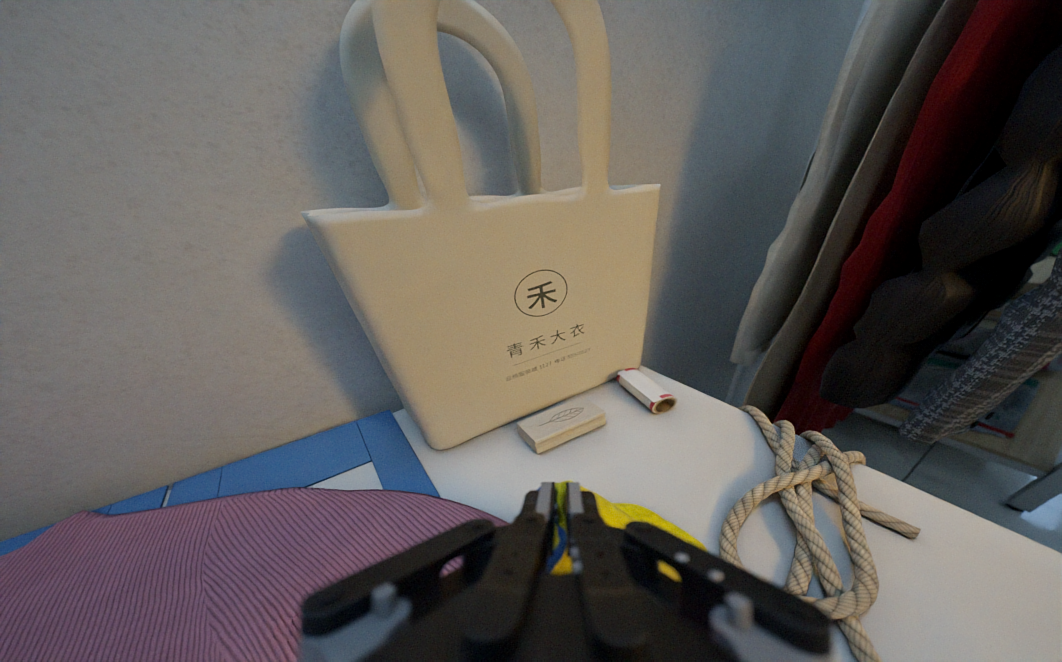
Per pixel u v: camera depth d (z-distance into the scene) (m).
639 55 0.416
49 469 0.316
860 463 0.323
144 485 0.364
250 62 0.259
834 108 0.350
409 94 0.204
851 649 0.200
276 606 0.228
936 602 0.218
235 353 0.348
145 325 0.301
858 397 0.397
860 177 0.360
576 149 0.433
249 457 0.378
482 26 0.286
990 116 0.344
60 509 0.336
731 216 0.679
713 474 0.320
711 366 0.990
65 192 0.244
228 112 0.265
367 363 0.428
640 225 0.355
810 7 0.519
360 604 0.088
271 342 0.360
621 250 0.362
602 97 0.267
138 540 0.279
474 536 0.117
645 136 0.478
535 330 0.353
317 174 0.312
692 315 0.790
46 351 0.278
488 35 0.291
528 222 0.287
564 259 0.327
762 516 0.279
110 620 0.230
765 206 0.725
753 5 0.465
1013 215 0.265
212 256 0.302
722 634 0.083
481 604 0.077
